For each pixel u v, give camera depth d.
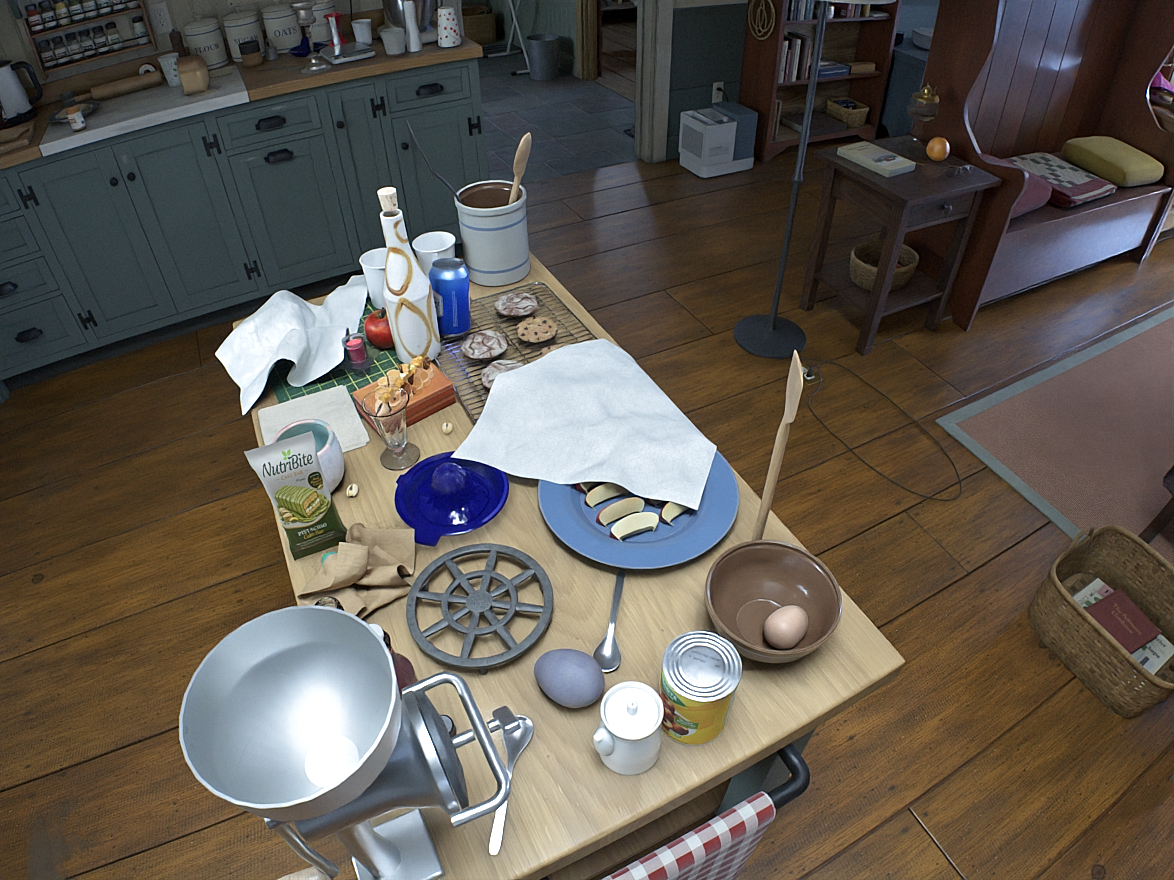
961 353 2.615
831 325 2.747
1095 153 2.850
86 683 1.659
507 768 0.683
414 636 0.775
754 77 3.723
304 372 1.154
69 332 2.476
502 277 1.327
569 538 0.874
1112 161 2.789
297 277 2.805
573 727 0.723
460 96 2.645
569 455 0.977
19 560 1.943
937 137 2.319
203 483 2.173
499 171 3.872
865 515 2.044
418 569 0.872
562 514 0.902
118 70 2.460
